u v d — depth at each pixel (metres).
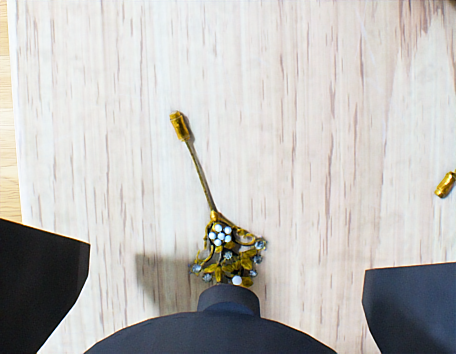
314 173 0.215
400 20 0.217
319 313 0.217
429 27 0.218
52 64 0.205
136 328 0.090
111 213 0.208
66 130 0.206
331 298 0.217
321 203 0.216
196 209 0.211
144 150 0.209
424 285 0.140
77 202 0.207
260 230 0.214
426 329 0.136
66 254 0.167
